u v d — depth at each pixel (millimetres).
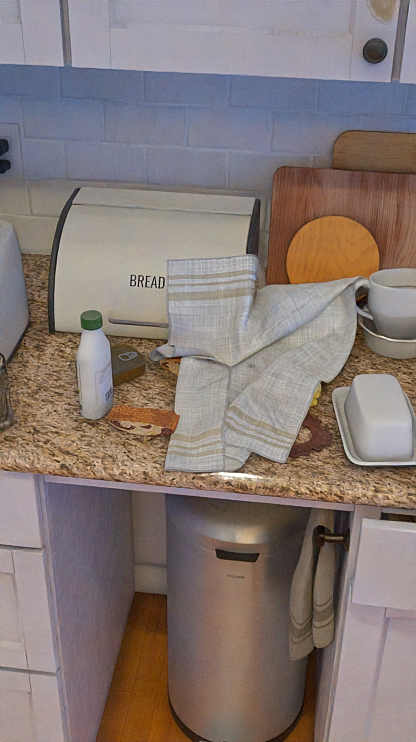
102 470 1288
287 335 1543
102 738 1952
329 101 1603
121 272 1538
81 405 1360
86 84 1643
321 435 1342
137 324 1508
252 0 1235
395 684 1485
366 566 1282
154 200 1632
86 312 1311
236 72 1284
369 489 1252
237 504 1629
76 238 1561
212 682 1810
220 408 1352
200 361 1459
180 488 1341
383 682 1486
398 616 1390
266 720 1875
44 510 1395
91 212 1598
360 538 1256
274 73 1278
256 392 1393
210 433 1306
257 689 1810
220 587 1660
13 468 1307
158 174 1718
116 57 1294
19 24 1287
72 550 1589
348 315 1522
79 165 1729
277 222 1652
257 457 1301
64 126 1691
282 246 1663
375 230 1635
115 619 2062
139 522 2187
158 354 1498
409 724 1535
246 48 1264
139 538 2216
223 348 1512
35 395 1423
